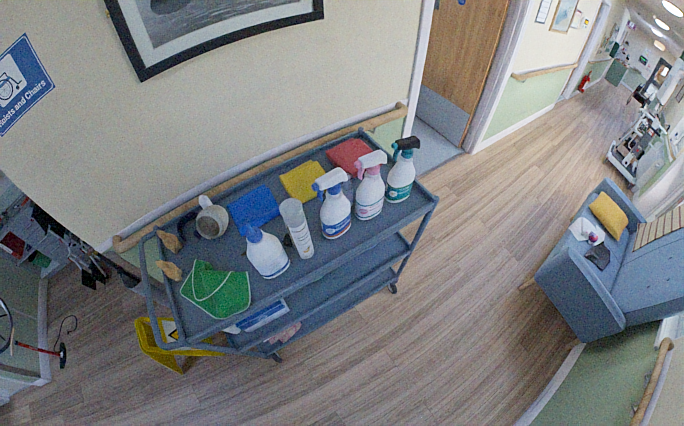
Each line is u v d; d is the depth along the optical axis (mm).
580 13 1296
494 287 1527
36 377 845
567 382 944
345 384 1257
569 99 3220
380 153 600
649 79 3792
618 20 2061
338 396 1218
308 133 1029
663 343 395
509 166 2163
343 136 983
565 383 953
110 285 1573
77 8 244
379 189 691
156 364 1267
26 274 1247
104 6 292
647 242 866
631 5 1553
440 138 2378
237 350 877
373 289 1410
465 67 1705
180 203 898
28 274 1276
